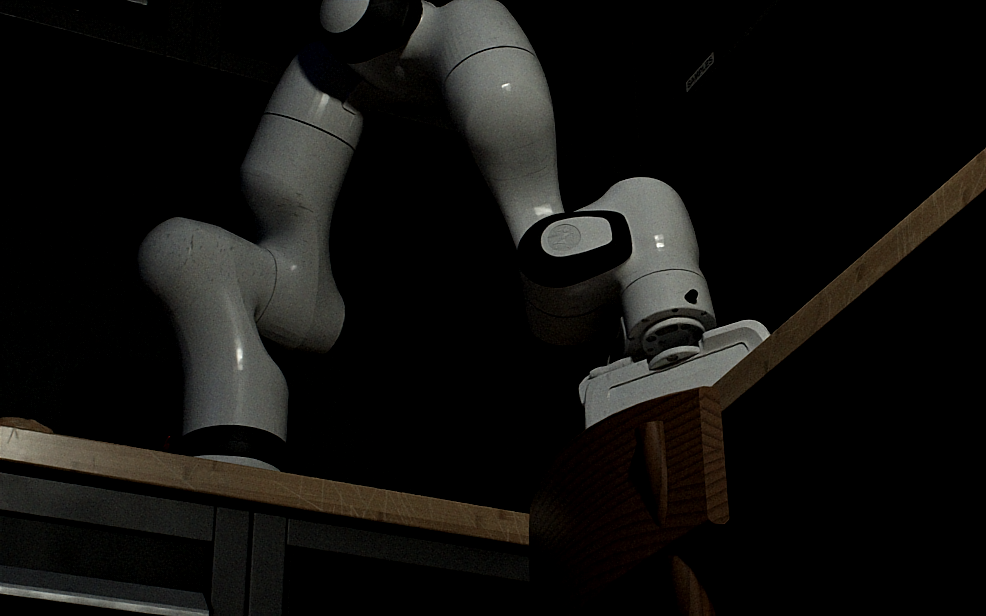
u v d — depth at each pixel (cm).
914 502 191.1
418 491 262.8
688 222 203.5
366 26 215.6
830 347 164.0
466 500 256.3
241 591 178.1
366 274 275.2
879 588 208.9
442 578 189.0
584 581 150.9
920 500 190.8
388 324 263.3
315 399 252.4
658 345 198.3
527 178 214.6
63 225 255.5
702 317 197.3
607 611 209.4
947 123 250.6
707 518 141.5
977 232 150.3
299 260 223.8
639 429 147.9
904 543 199.3
